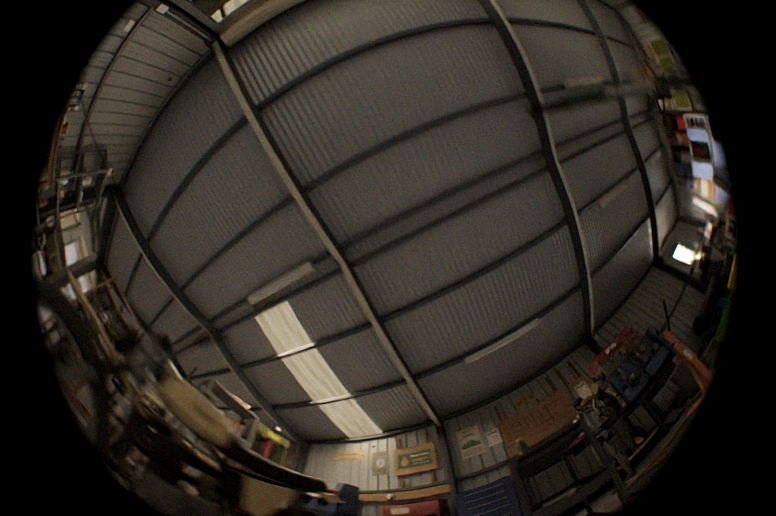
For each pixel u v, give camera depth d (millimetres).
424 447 2303
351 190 2151
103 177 763
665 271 1557
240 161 1834
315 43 1352
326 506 1276
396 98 1754
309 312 2648
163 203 1814
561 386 2021
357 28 1311
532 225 2279
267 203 2105
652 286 1743
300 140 1842
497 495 924
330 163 1997
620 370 561
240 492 306
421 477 1847
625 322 1890
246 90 1392
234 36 950
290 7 971
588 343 2178
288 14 1084
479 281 2416
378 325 2290
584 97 561
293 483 531
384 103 1766
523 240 2316
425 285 2481
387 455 2419
